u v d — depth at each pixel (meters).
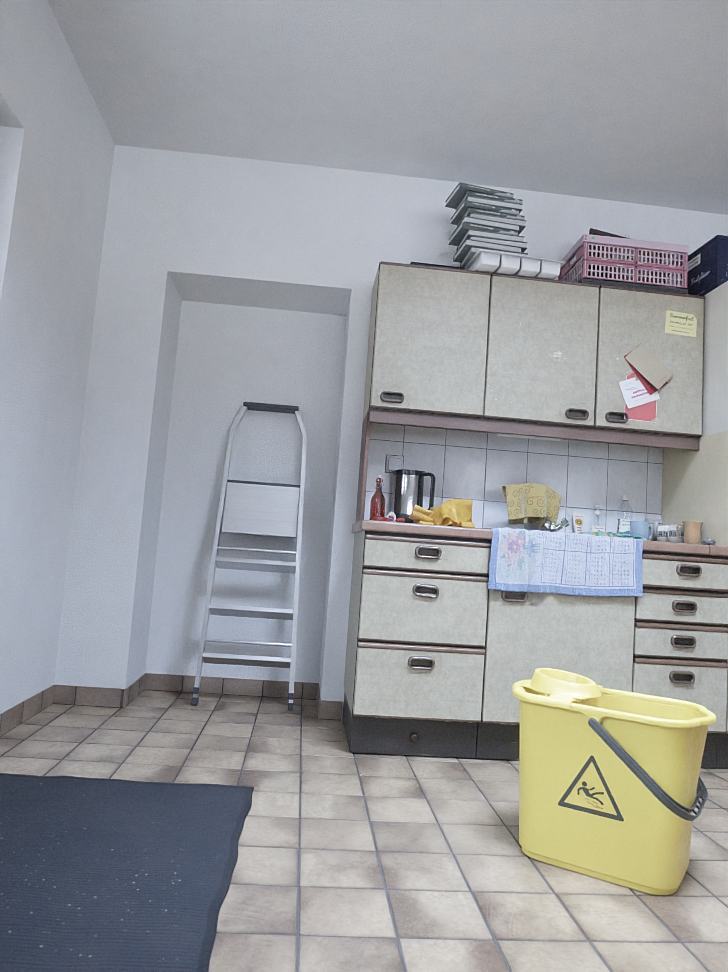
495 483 3.310
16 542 2.554
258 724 2.981
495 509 3.299
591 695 1.859
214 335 3.674
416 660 2.650
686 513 3.143
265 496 3.509
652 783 1.624
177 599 3.535
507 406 2.995
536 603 2.694
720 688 2.725
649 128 2.899
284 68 2.696
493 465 3.317
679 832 1.652
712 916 1.554
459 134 3.047
